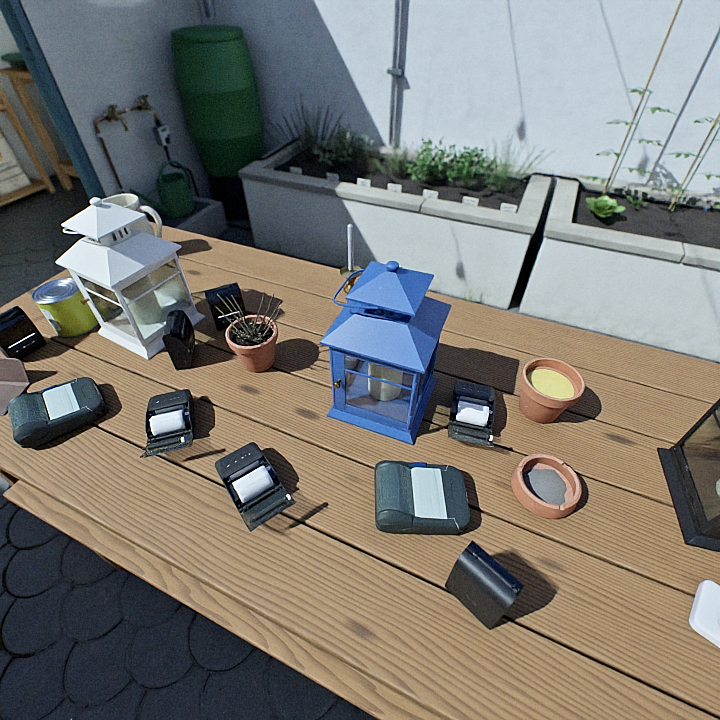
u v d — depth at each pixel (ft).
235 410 2.792
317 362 3.106
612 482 2.397
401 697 2.493
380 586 2.016
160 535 2.200
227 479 2.368
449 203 6.852
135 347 3.173
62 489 2.392
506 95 7.400
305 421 2.721
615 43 6.387
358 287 2.144
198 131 8.612
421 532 2.148
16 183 10.631
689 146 6.809
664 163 7.090
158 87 8.297
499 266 6.972
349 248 2.889
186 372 3.044
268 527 2.225
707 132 6.607
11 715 3.563
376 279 2.121
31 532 4.680
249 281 3.866
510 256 6.777
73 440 2.630
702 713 1.675
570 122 7.266
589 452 2.538
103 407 2.746
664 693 1.760
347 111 8.743
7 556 4.497
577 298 6.765
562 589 2.000
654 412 2.750
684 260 5.726
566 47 6.652
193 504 2.321
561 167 7.769
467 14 6.900
